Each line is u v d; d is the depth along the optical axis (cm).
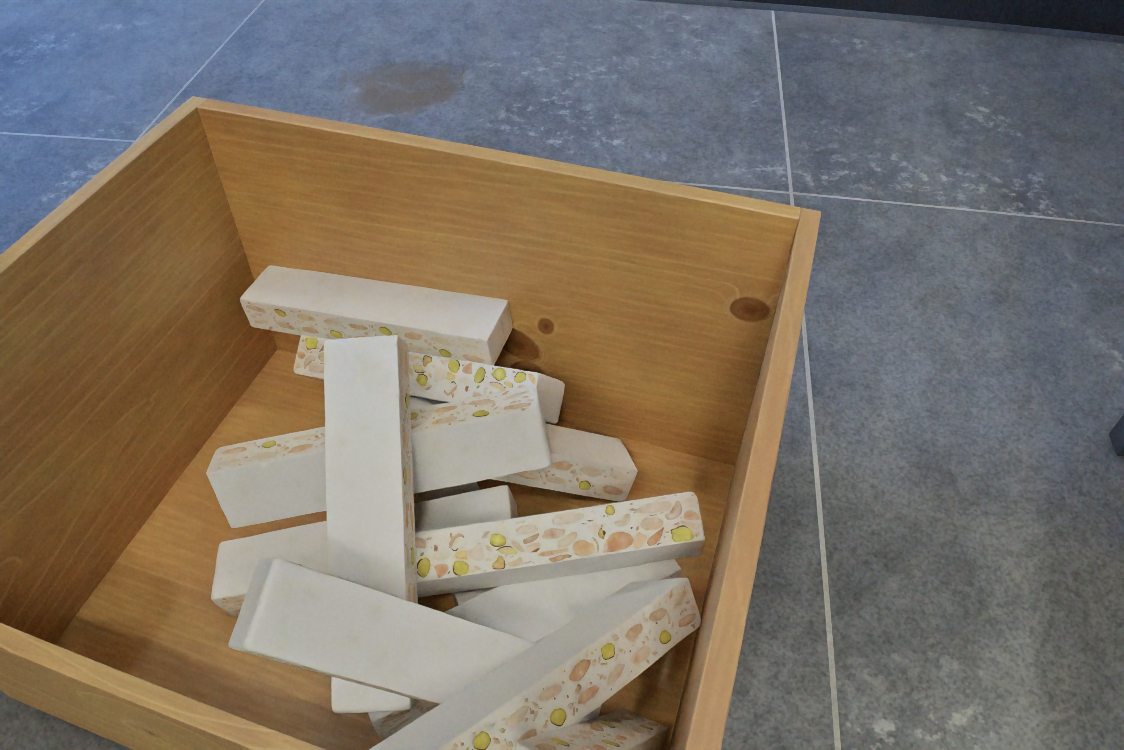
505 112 106.8
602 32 122.8
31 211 92.2
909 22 126.9
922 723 54.3
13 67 115.8
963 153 101.6
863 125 105.6
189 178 58.8
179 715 41.2
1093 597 60.6
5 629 44.1
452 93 110.1
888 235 90.1
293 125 56.2
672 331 58.7
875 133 104.4
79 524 55.9
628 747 39.4
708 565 60.7
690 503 49.4
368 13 127.0
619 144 101.8
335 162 57.4
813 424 71.9
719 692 29.8
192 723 41.0
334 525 46.9
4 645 43.5
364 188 58.2
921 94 111.4
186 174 58.4
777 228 50.1
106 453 57.0
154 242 56.9
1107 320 81.2
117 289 54.5
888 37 123.1
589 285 58.1
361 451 47.7
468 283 61.7
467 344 59.7
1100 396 74.3
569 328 61.7
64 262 49.7
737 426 63.5
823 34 123.4
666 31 123.2
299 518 63.1
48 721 53.8
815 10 127.8
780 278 52.6
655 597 47.5
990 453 69.8
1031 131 105.5
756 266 52.5
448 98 109.0
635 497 64.7
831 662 57.3
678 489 65.2
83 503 55.8
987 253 88.2
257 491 51.8
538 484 60.1
